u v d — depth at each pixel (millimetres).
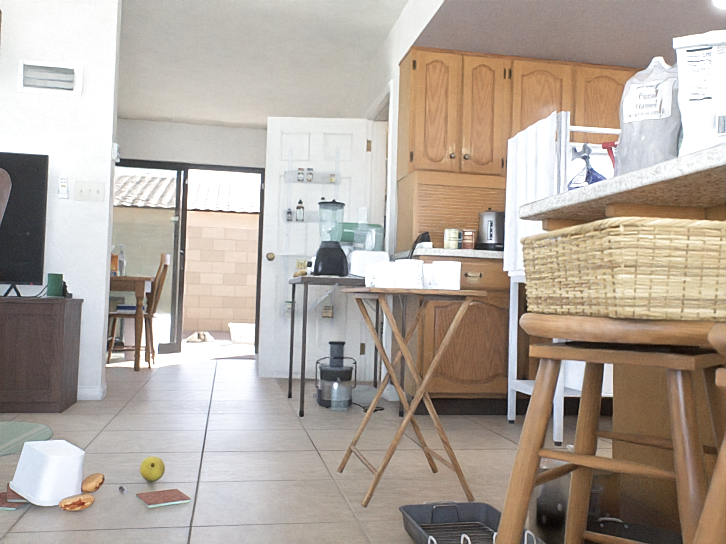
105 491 2192
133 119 7359
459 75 4192
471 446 3048
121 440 2951
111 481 2309
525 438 1032
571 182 1991
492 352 3834
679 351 980
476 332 3821
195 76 5843
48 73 4177
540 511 1853
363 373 5328
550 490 1830
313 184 5352
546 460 1880
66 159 4047
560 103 4295
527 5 3544
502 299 3853
